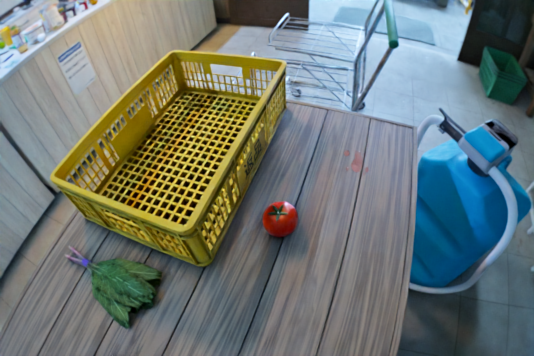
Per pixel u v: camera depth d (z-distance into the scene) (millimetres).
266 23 2923
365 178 675
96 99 1800
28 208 1455
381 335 456
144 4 1930
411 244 560
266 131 714
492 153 611
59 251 597
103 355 454
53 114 1500
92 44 1622
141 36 2022
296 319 490
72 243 610
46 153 1517
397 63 2392
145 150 779
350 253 562
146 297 514
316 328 477
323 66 1317
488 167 629
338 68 1303
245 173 646
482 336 1003
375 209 620
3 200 1276
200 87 907
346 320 480
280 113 808
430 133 1816
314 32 2830
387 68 2339
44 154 1504
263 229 611
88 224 642
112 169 718
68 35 1427
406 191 643
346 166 701
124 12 1779
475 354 960
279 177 694
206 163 726
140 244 604
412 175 671
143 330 487
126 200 680
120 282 527
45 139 1488
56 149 1584
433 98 2057
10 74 1145
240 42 2763
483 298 1114
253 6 2824
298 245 582
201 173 713
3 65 1204
